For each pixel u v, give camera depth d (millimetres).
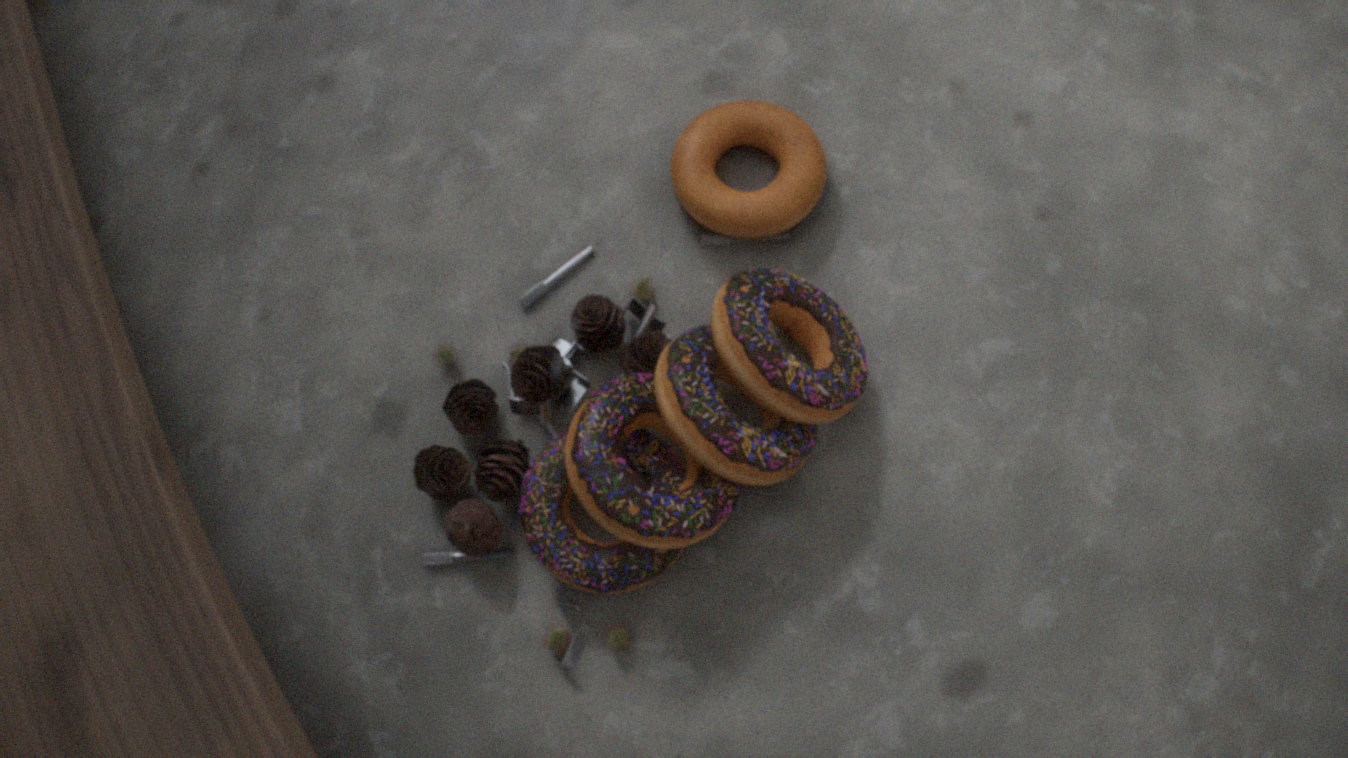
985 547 493
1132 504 491
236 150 619
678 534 445
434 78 618
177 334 578
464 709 491
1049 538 491
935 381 523
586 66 608
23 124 377
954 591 488
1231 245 531
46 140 372
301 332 569
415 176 594
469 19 631
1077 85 573
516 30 623
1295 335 510
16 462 323
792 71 592
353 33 639
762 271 497
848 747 468
